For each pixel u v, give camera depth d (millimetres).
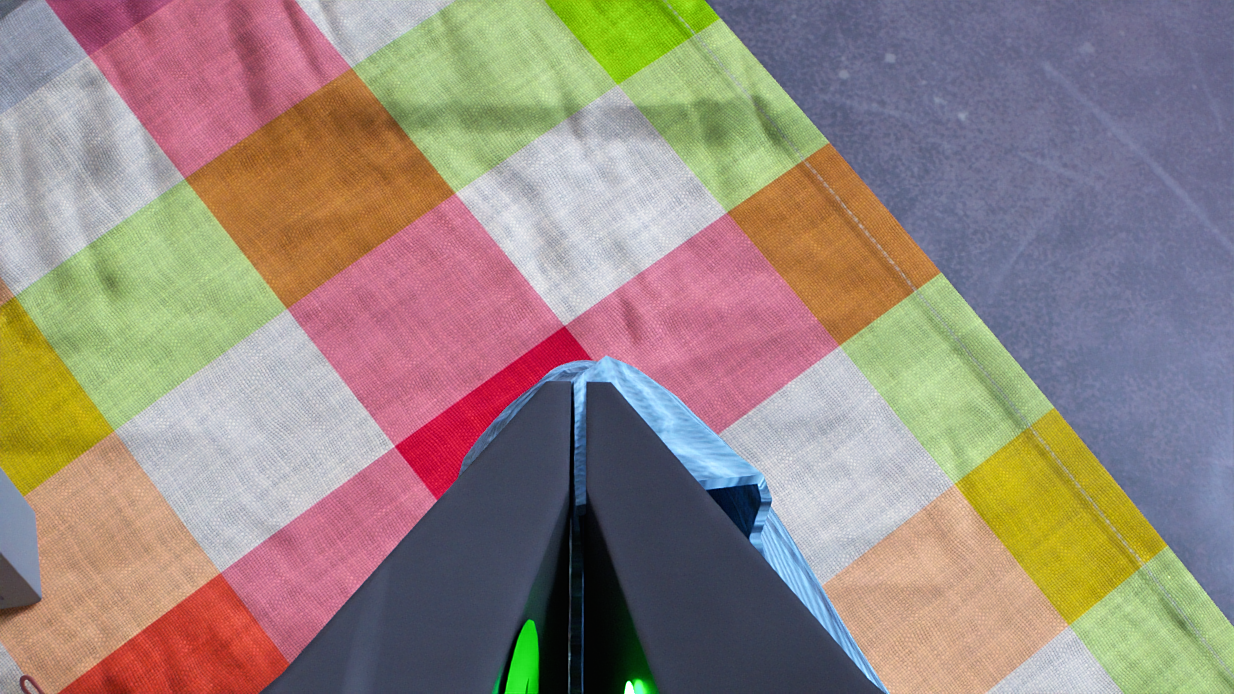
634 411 119
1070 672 418
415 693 91
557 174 430
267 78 429
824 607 149
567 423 117
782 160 435
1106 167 1324
